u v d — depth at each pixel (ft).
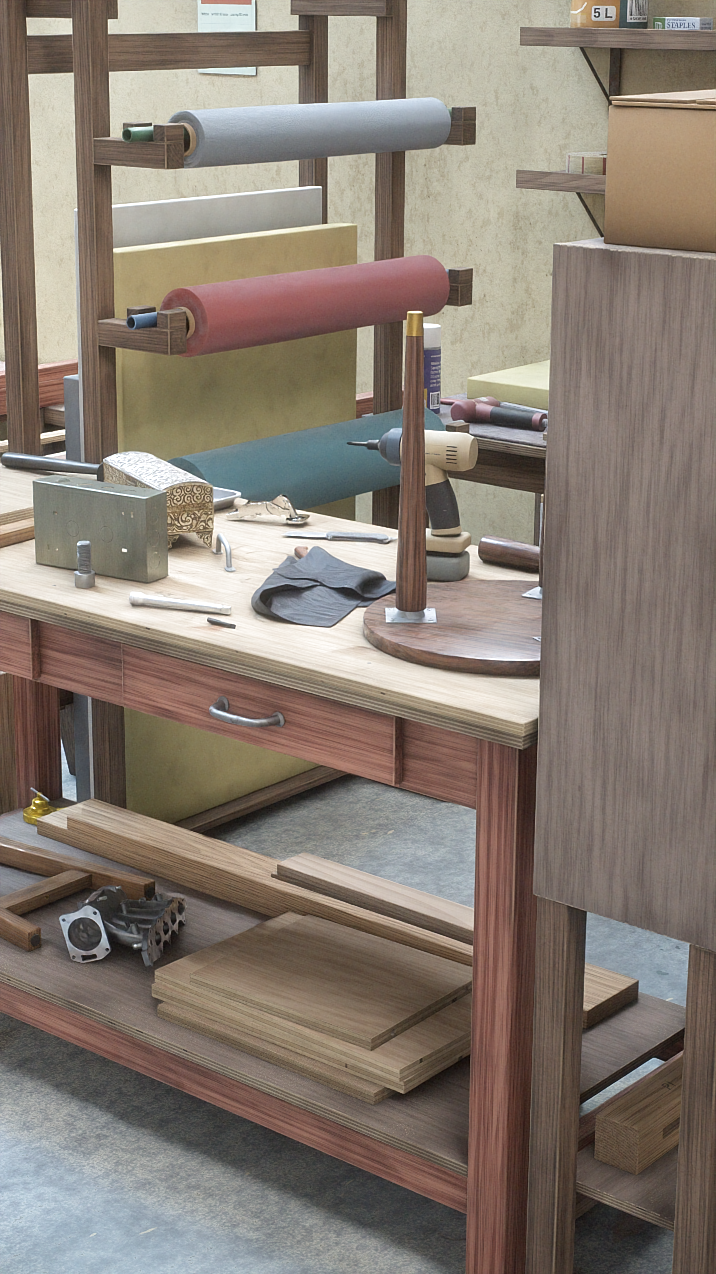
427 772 9.188
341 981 10.676
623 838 8.488
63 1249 10.052
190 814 14.722
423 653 9.334
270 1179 10.653
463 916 11.512
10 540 11.305
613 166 8.016
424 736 9.156
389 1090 10.079
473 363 18.432
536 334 17.957
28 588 10.512
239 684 9.710
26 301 13.512
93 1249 10.054
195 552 11.198
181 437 13.984
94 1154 10.869
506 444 15.403
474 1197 9.496
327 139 13.445
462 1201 9.603
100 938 11.609
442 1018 10.440
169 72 19.943
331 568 10.729
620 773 8.431
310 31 15.062
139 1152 10.891
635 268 7.911
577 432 8.225
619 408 8.082
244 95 19.427
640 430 8.044
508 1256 9.494
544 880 8.785
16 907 11.937
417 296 14.338
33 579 10.671
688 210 7.874
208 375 14.068
